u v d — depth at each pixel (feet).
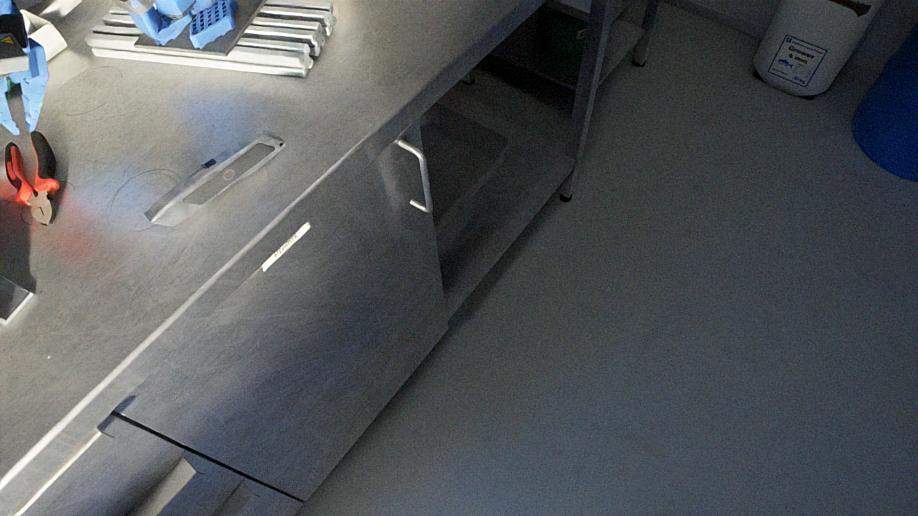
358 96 2.098
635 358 4.552
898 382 4.305
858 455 4.032
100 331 1.619
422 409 4.421
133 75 2.252
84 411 1.516
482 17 2.321
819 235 5.085
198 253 1.751
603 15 3.613
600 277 4.972
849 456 4.033
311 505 4.072
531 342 4.677
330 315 2.633
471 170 4.842
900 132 5.088
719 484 3.995
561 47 5.777
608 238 5.188
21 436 1.456
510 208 4.618
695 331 4.648
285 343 2.426
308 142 1.983
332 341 2.790
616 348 4.607
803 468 4.012
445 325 4.188
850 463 4.006
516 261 5.106
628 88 6.247
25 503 1.507
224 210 1.838
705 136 5.807
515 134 5.061
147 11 1.941
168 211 1.748
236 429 2.452
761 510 3.881
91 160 2.002
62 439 1.497
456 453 4.225
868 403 4.233
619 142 5.817
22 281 1.730
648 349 4.587
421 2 2.401
